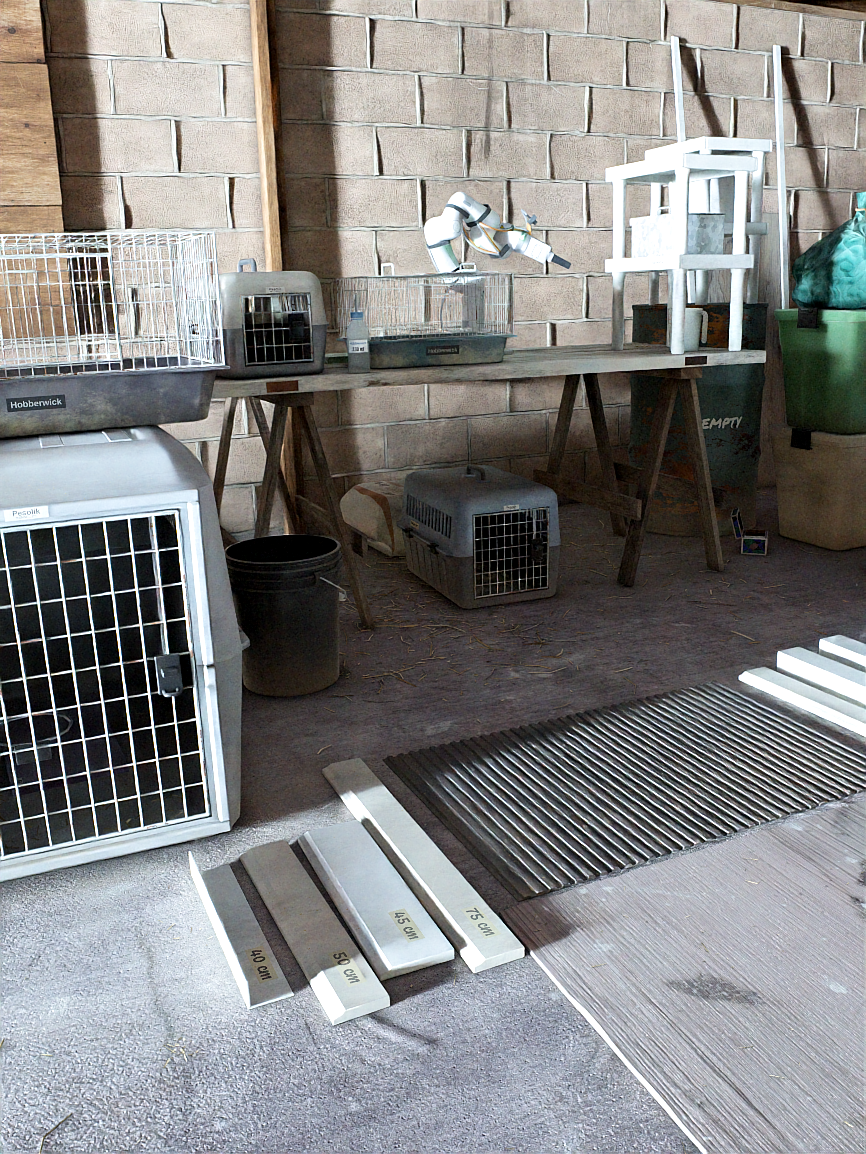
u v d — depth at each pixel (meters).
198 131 3.734
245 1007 1.460
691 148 3.797
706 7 4.466
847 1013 1.399
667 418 3.360
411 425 4.383
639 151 4.507
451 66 4.063
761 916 1.628
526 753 2.244
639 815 1.960
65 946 1.608
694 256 3.228
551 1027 1.403
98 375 1.950
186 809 1.872
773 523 4.333
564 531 4.293
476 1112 1.257
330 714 2.489
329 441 4.250
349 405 4.247
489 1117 1.249
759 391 4.088
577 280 4.542
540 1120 1.241
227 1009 1.457
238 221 3.875
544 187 4.364
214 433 4.043
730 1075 1.296
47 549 2.628
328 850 1.841
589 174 4.436
